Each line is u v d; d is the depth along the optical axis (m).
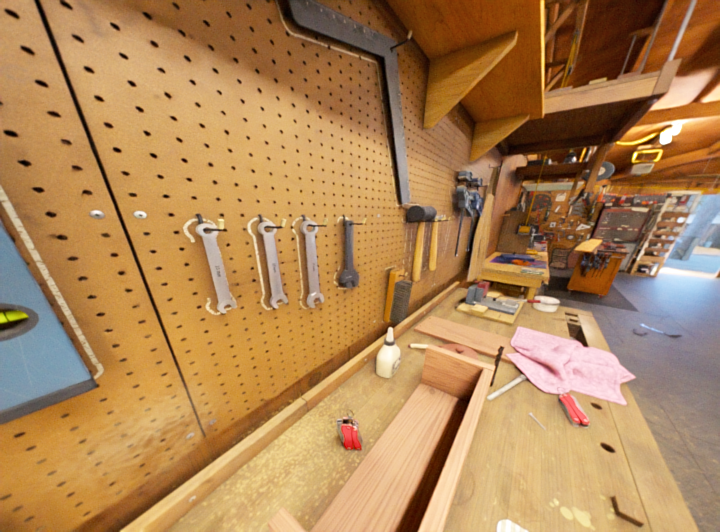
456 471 0.273
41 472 0.228
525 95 0.751
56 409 0.225
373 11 0.411
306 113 0.357
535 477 0.379
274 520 0.226
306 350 0.491
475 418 0.345
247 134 0.299
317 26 0.321
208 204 0.284
